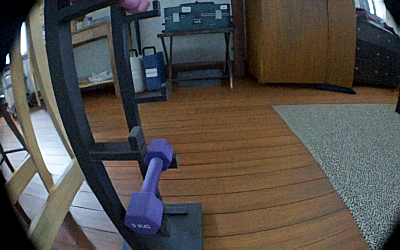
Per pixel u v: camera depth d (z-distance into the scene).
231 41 1.966
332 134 0.869
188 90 1.652
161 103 1.400
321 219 0.453
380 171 0.557
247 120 1.076
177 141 0.913
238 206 0.551
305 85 1.715
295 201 0.539
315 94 1.467
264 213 0.515
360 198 0.474
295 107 1.207
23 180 0.348
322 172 0.639
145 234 0.260
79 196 0.570
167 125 1.069
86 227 0.452
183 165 0.749
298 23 1.332
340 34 1.312
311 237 0.407
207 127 1.025
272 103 1.295
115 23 0.276
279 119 1.068
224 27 1.408
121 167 0.740
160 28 1.857
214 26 1.402
